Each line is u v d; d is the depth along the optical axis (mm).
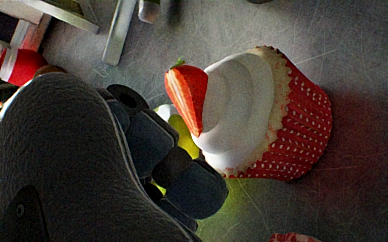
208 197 161
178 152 166
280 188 270
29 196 98
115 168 102
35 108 110
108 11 652
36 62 822
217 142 237
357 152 232
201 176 163
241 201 295
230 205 303
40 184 99
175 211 174
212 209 163
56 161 100
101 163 101
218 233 304
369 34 248
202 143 245
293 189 261
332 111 255
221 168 250
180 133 323
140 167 165
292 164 246
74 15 635
